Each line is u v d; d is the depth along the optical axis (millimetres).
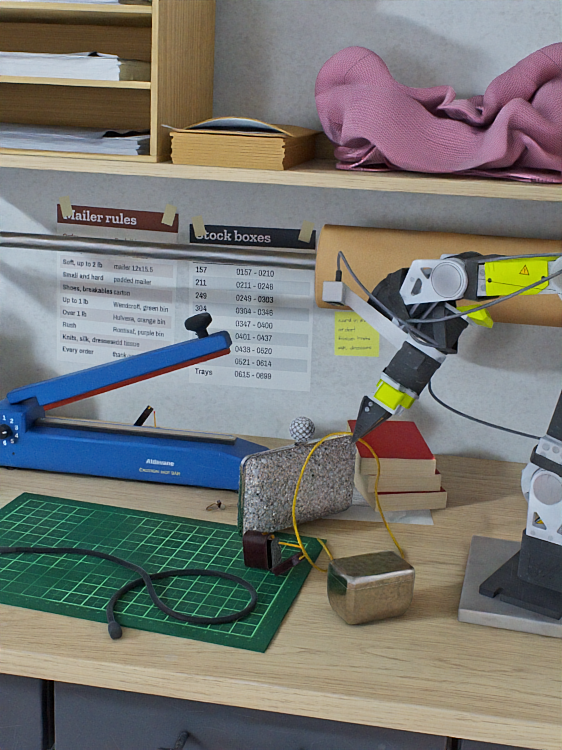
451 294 1206
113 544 1314
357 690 1022
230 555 1299
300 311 1721
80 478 1538
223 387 1780
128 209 1728
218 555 1298
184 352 1486
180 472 1507
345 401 1749
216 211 1703
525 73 1381
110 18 1435
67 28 1630
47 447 1531
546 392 1686
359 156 1391
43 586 1195
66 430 1548
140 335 1780
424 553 1340
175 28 1378
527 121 1314
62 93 1658
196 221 1712
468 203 1630
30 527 1352
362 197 1656
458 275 1195
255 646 1088
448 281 1205
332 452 1397
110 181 1721
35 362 1829
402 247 1431
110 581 1215
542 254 1126
